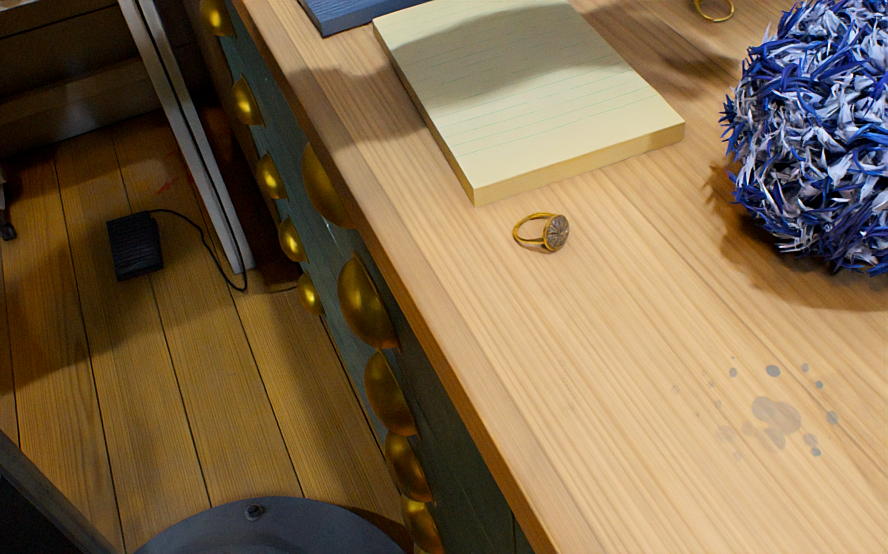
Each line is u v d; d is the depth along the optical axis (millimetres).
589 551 247
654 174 355
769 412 273
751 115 289
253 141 1360
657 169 357
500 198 353
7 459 686
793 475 257
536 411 281
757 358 287
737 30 422
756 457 262
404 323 540
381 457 1280
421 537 884
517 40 416
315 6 457
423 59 414
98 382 1431
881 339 288
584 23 423
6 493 676
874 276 284
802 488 254
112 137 1911
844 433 265
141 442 1340
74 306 1559
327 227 774
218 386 1401
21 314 1558
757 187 291
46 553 725
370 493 1240
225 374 1417
